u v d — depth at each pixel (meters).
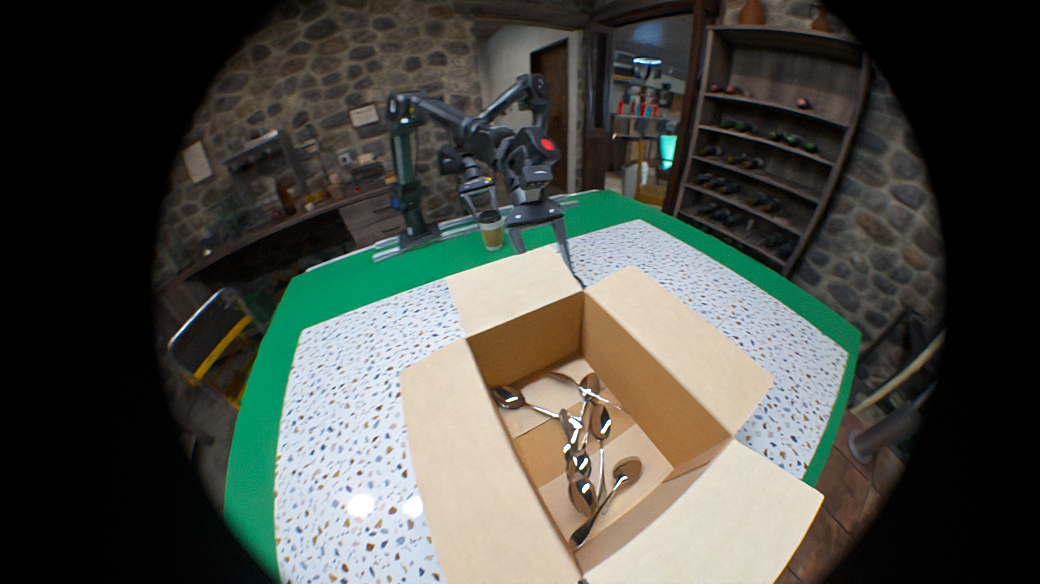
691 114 1.404
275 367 0.358
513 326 0.287
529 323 0.299
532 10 1.503
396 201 0.611
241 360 1.224
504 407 0.329
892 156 0.551
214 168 0.909
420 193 0.650
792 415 0.283
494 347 0.291
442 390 0.210
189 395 0.821
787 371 0.345
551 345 0.356
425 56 1.424
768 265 1.450
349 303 0.514
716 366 0.211
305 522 0.177
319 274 0.621
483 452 0.167
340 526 0.188
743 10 0.714
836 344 0.372
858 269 0.914
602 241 0.706
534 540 0.120
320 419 0.295
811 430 0.257
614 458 0.271
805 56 0.697
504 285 0.298
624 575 0.099
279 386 0.328
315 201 1.284
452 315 0.481
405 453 0.276
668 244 0.694
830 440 0.236
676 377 0.212
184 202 0.816
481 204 2.458
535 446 0.289
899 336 0.717
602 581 0.098
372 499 0.223
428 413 0.196
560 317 0.326
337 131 1.406
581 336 0.373
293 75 0.977
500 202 3.387
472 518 0.133
